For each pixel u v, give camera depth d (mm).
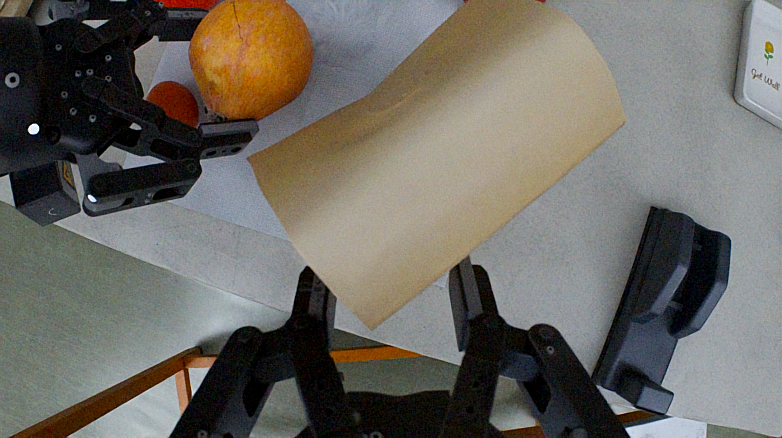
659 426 490
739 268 356
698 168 361
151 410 1239
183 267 359
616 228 359
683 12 368
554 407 137
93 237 361
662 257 318
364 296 136
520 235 359
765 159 361
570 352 144
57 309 1254
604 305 356
